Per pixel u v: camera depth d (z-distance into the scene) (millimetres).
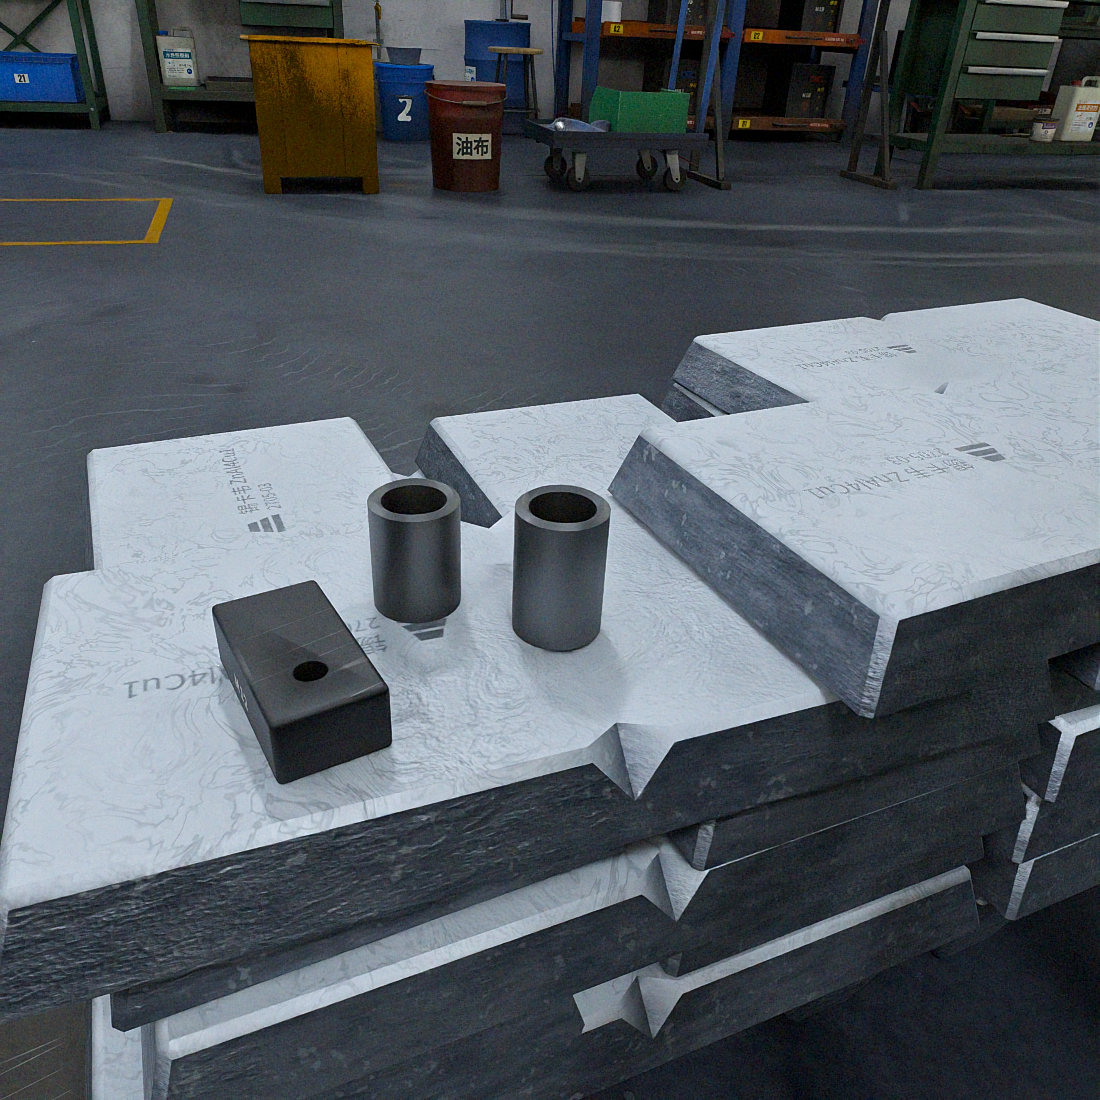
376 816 319
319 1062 360
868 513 428
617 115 3547
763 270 2592
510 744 348
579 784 347
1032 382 604
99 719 350
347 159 3313
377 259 2501
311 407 1553
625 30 5036
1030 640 396
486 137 3440
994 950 684
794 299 2326
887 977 660
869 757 401
